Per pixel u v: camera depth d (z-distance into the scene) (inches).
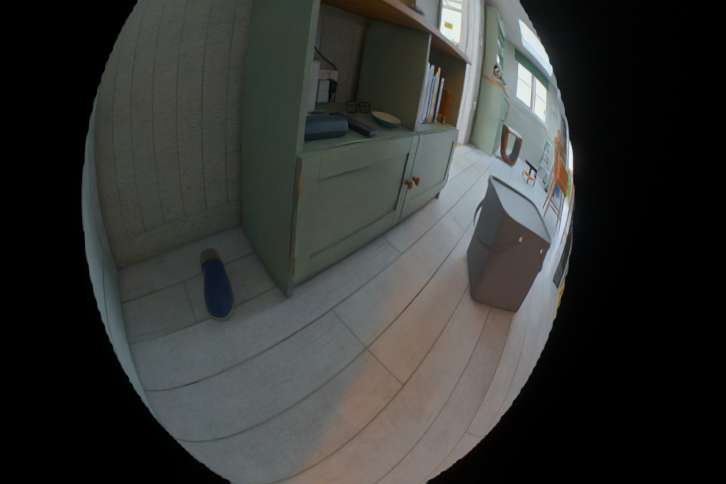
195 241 32.47
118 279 20.26
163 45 18.76
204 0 19.94
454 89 46.10
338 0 24.87
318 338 25.47
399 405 19.44
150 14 14.47
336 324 27.30
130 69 15.96
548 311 25.21
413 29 30.40
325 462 13.85
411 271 35.88
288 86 20.60
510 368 19.47
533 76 109.14
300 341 24.77
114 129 16.97
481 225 35.03
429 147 38.82
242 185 33.15
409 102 34.35
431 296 32.21
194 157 28.27
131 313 18.68
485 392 18.11
